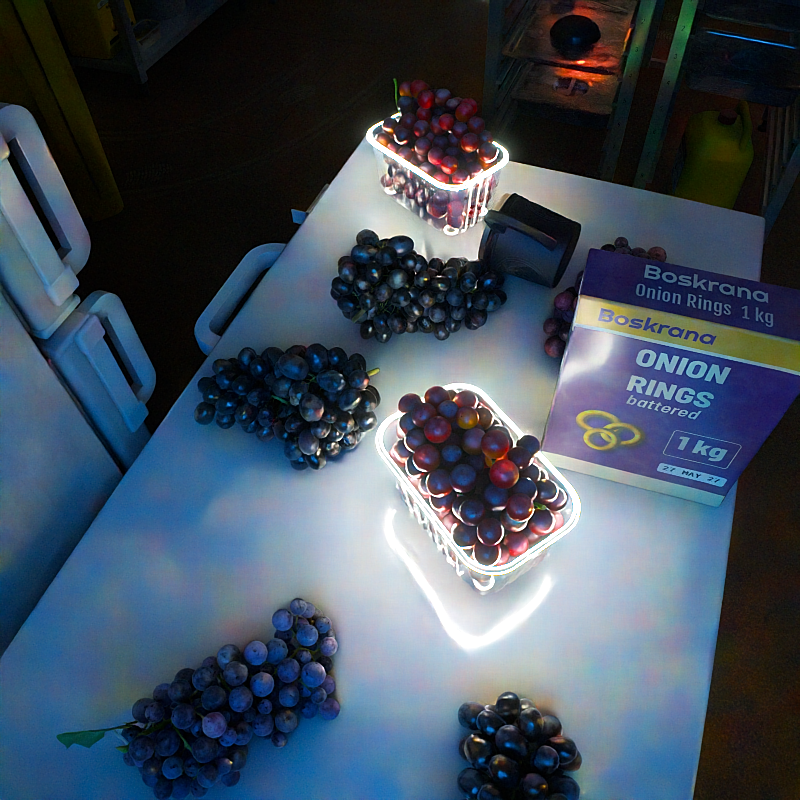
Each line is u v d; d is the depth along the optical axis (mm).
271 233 2162
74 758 576
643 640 623
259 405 721
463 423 596
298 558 681
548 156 2359
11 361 625
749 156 1927
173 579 672
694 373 562
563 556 674
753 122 2461
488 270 867
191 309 1979
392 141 926
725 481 660
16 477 671
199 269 2076
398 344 841
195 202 2267
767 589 1445
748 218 961
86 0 2418
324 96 2626
